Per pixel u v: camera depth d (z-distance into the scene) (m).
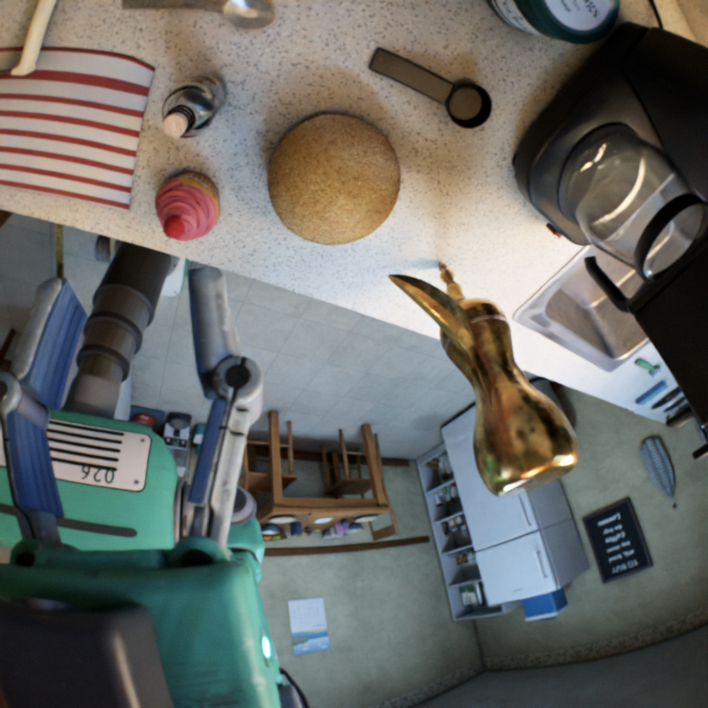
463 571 3.127
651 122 0.243
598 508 2.219
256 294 1.580
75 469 0.405
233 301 1.587
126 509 0.417
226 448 0.089
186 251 0.356
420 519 3.327
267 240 0.367
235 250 0.369
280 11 0.192
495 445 0.256
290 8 0.191
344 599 2.425
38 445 0.078
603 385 0.867
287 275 0.411
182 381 2.007
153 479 0.467
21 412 0.076
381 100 0.266
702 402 0.138
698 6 0.107
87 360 0.572
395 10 0.202
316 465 3.100
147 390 2.022
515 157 0.319
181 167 0.281
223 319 0.106
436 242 0.405
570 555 2.059
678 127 0.196
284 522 2.170
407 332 1.983
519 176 0.320
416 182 0.338
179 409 2.252
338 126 0.245
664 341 0.166
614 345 0.769
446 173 0.333
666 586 1.521
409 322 0.516
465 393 2.713
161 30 0.179
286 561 2.403
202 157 0.279
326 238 0.308
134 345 0.683
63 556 0.052
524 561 2.043
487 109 0.258
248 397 0.094
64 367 0.097
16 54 0.130
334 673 1.978
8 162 0.207
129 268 0.710
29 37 0.115
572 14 0.149
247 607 0.058
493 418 0.268
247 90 0.240
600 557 2.053
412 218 0.373
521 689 1.758
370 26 0.212
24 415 0.077
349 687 1.943
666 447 1.879
